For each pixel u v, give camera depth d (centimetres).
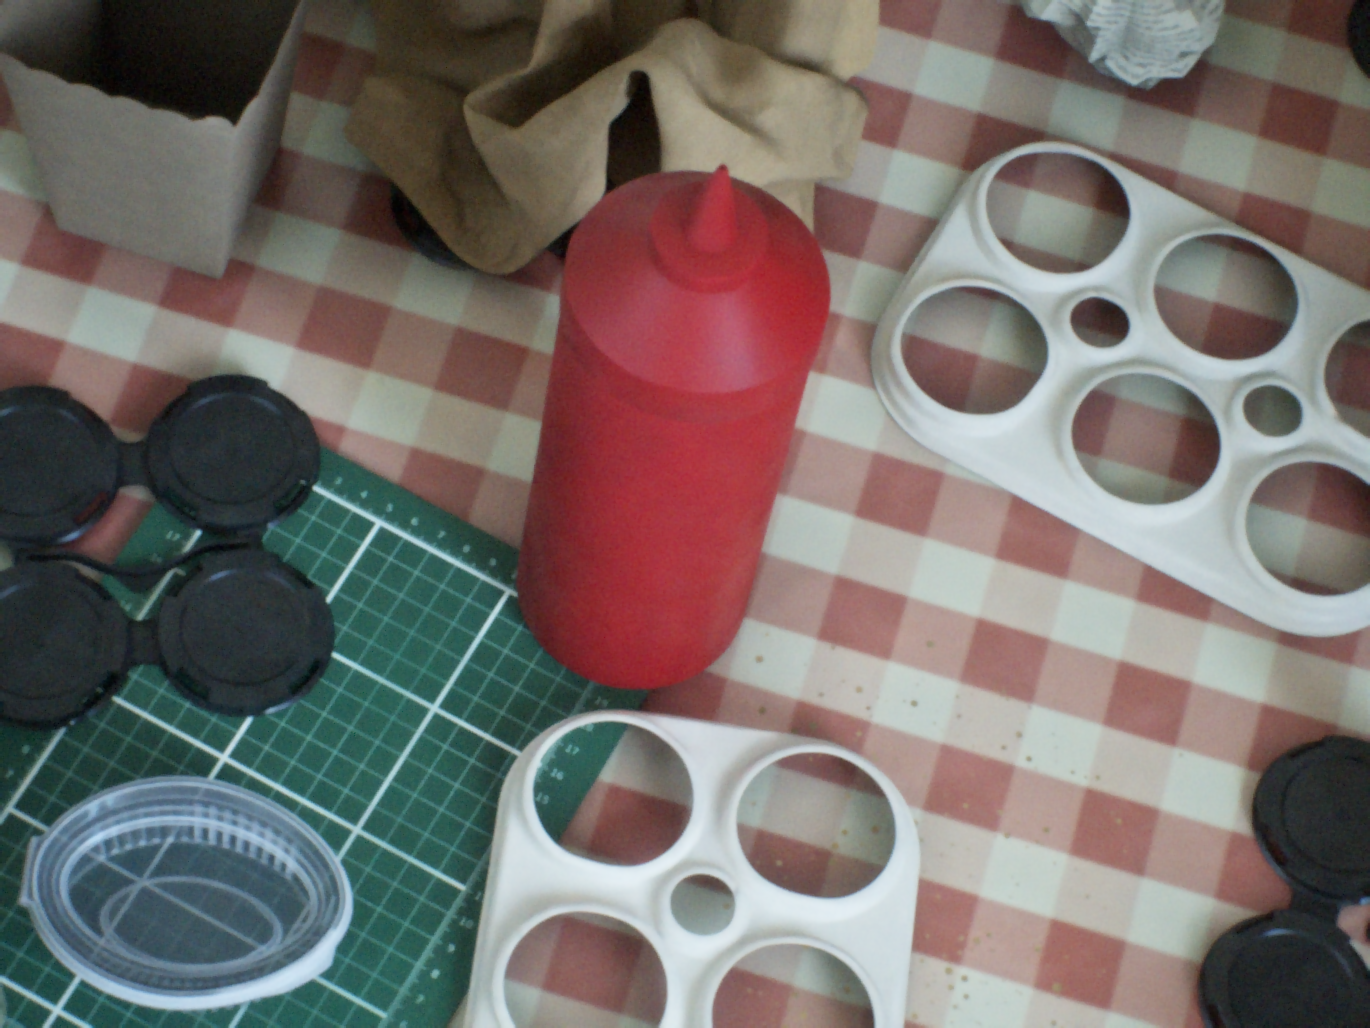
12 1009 123.5
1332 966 127.9
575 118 130.9
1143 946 128.3
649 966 126.4
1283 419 138.0
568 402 119.1
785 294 115.4
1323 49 145.4
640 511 120.7
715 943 125.3
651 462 118.3
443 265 137.6
